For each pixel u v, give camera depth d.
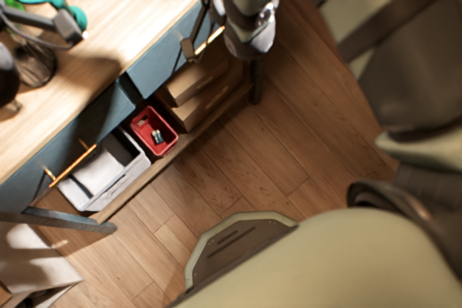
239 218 1.192
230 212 1.436
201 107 1.151
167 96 1.126
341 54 0.265
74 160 0.780
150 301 1.461
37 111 0.643
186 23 0.673
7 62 0.334
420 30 0.210
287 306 0.233
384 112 0.259
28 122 0.644
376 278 0.227
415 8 0.205
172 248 1.449
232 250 1.196
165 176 1.438
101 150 1.240
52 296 1.422
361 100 1.402
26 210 0.855
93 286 1.466
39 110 0.643
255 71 1.152
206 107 1.181
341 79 1.401
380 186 0.260
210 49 1.047
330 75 1.402
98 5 0.632
